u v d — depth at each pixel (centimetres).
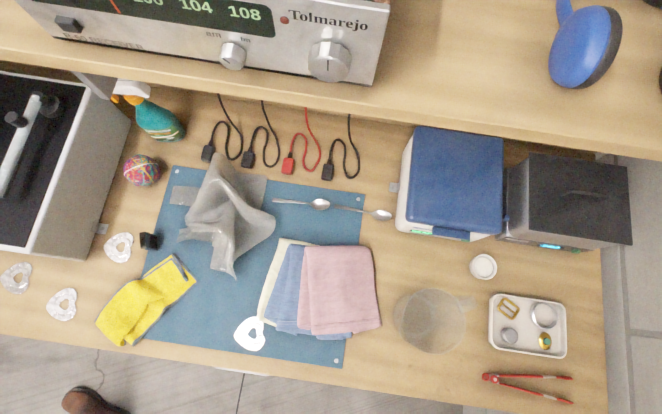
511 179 79.2
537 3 41.0
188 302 76.6
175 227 80.7
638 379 74.6
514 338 75.6
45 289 76.3
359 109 37.8
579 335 78.4
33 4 31.5
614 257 85.6
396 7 40.1
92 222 78.1
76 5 30.8
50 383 151.2
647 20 41.0
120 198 82.2
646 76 39.0
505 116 37.0
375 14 26.9
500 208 71.1
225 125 88.1
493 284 80.5
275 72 36.1
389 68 37.9
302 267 76.6
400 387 74.2
